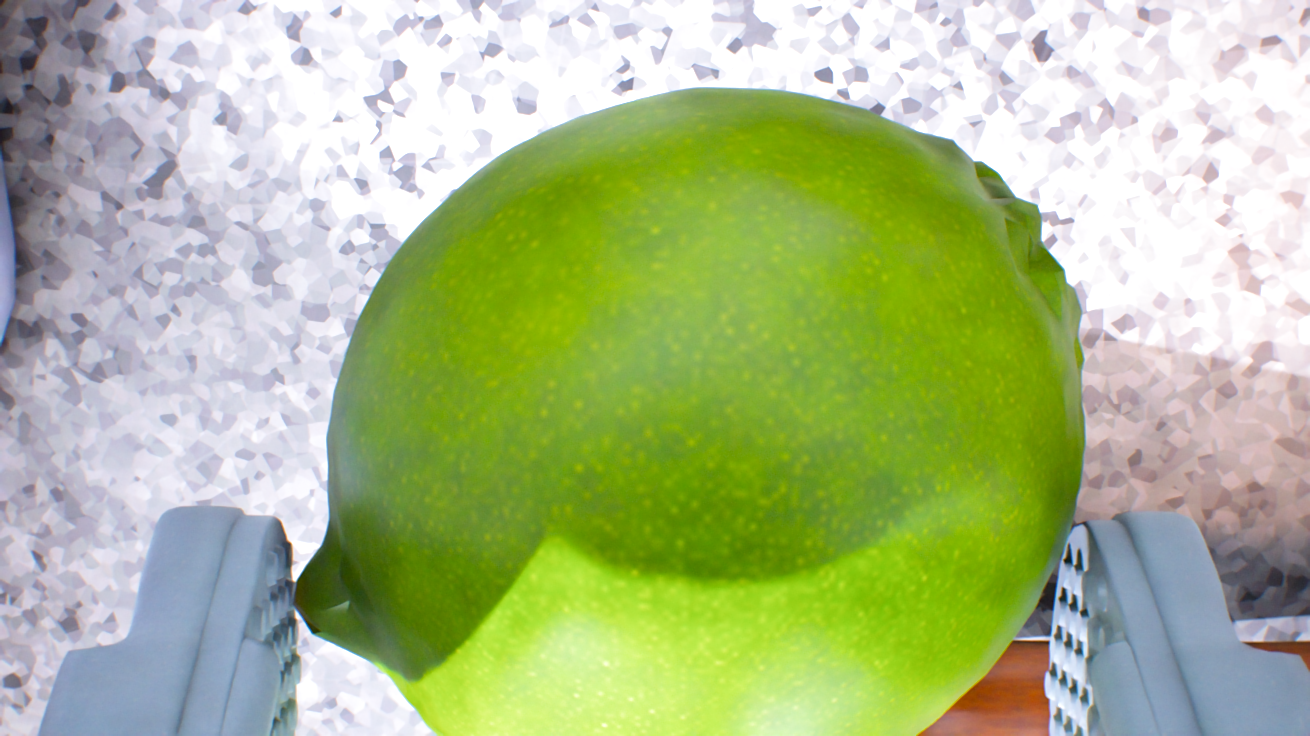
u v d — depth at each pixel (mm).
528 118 274
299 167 280
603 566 175
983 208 188
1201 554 193
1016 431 183
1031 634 288
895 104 268
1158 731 171
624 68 271
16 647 307
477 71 273
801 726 182
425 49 273
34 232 287
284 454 292
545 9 270
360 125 277
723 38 268
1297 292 270
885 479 176
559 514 175
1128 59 263
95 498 298
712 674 178
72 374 292
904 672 183
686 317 174
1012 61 265
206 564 188
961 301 182
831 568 175
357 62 274
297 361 288
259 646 180
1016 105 267
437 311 184
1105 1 262
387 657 196
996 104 267
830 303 176
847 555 176
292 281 284
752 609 175
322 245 283
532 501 175
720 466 173
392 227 281
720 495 173
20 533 301
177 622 180
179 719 169
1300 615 283
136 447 294
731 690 179
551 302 178
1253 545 281
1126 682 177
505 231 184
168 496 296
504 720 185
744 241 178
